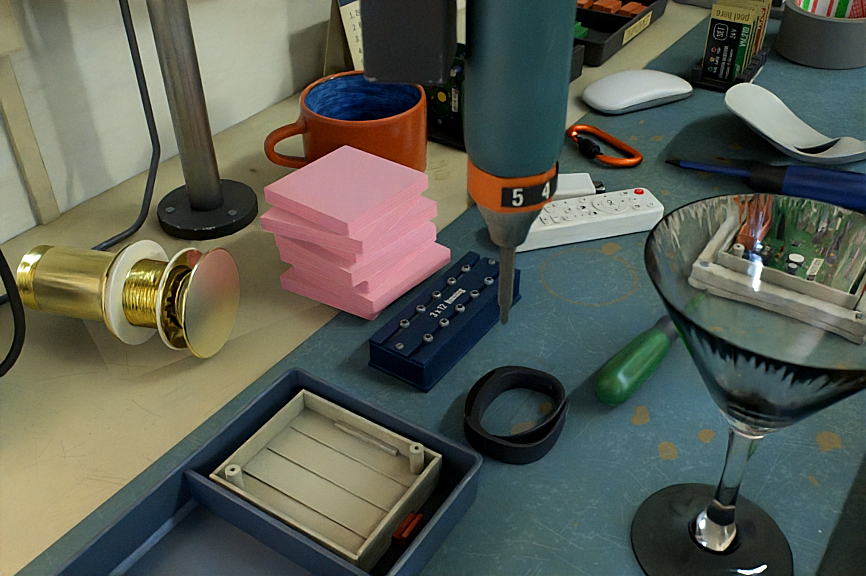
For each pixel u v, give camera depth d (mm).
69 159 645
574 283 570
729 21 790
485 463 443
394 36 263
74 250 516
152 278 494
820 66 863
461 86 728
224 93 755
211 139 611
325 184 542
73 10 606
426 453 419
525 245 596
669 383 491
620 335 526
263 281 578
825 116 774
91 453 454
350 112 700
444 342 488
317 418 453
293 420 452
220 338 511
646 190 633
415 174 548
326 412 451
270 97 805
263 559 392
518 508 420
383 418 436
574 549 400
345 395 445
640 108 783
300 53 819
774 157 712
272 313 550
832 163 633
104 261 504
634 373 468
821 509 418
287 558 393
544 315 543
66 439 462
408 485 414
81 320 545
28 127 600
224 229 620
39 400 486
